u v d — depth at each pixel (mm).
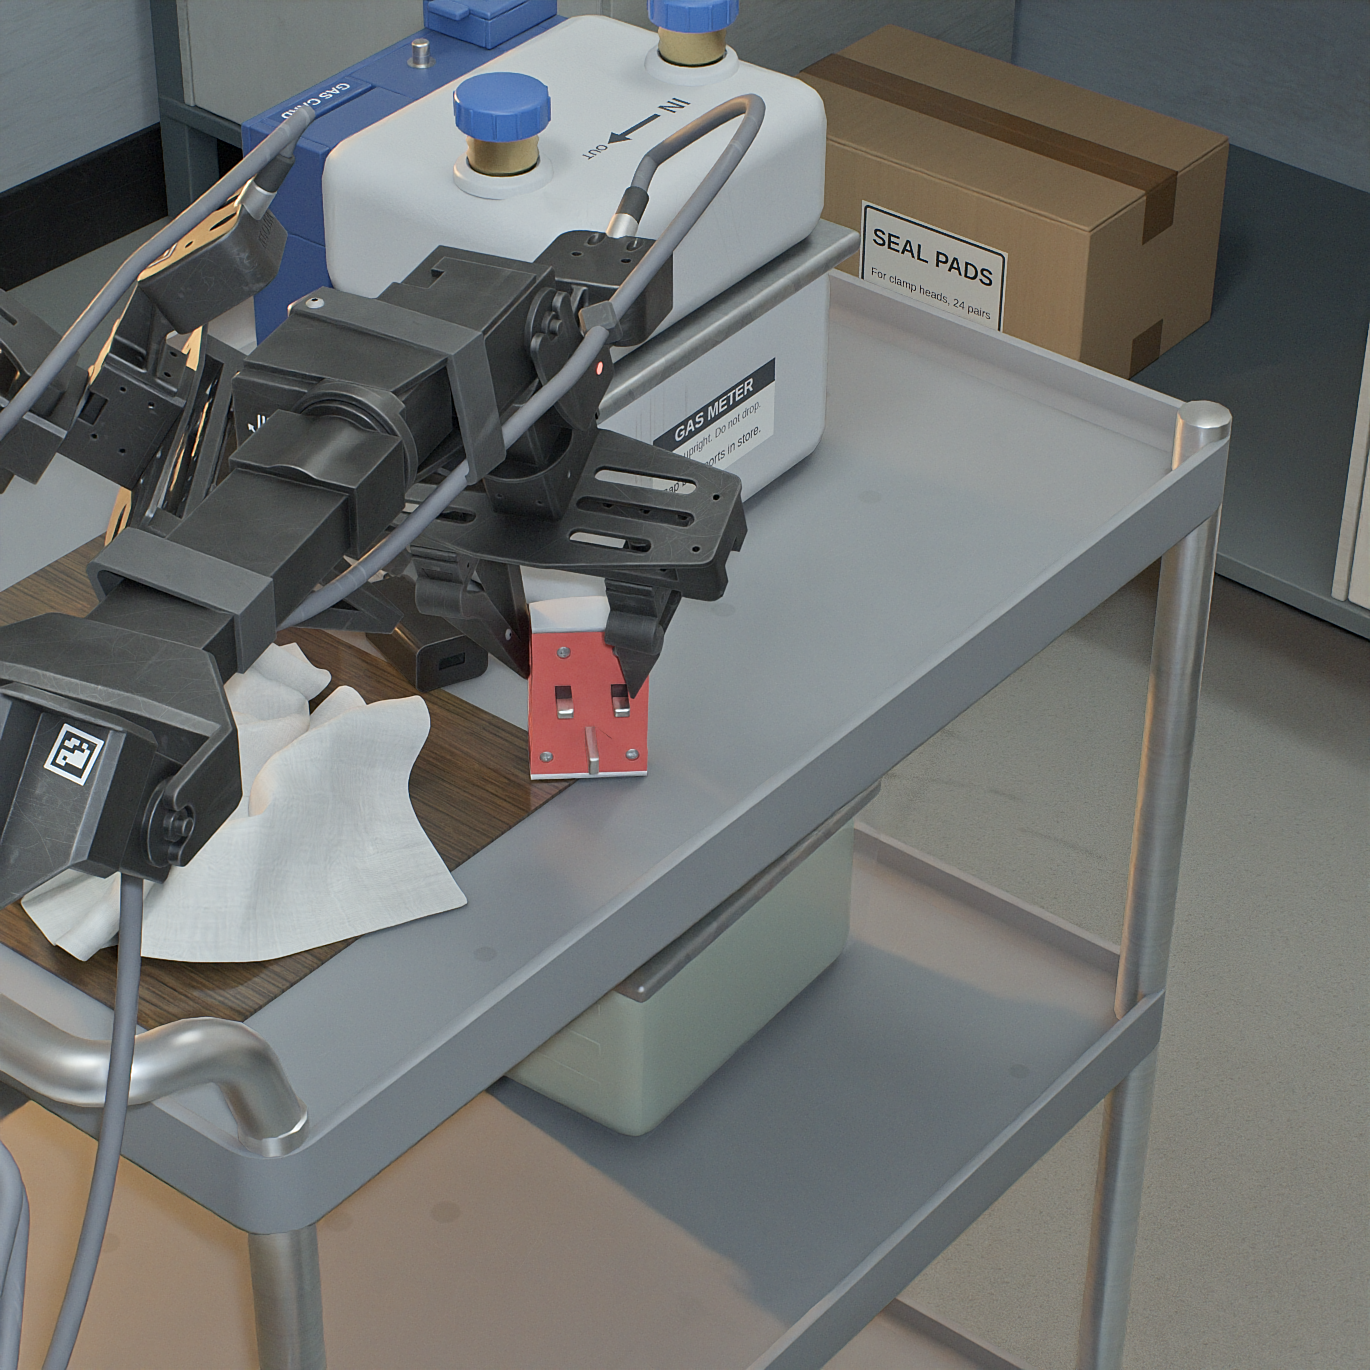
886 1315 2062
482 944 1317
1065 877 2653
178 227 1264
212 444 1327
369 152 1441
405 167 1431
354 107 1490
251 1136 1186
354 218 1446
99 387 1299
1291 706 2839
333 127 1474
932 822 2708
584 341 1215
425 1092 1241
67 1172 1687
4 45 3278
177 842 967
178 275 1262
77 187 3406
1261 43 3295
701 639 1484
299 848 1324
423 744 1418
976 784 2749
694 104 1477
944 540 1549
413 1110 1239
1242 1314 2278
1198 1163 2395
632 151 1441
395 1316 1611
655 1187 1682
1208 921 2611
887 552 1541
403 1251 1645
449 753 1413
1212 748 2790
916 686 1426
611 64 1509
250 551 1061
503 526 1282
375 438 1111
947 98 3007
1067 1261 2317
